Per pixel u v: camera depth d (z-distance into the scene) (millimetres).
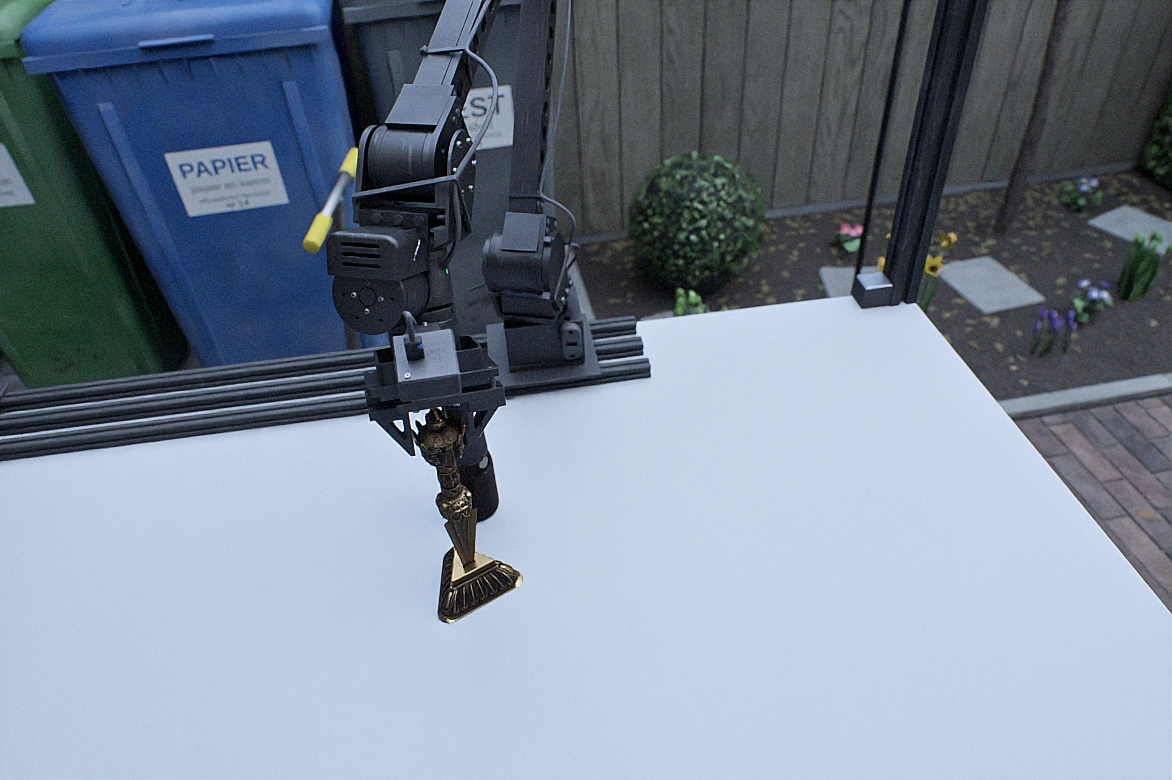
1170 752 659
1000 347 2391
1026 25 2776
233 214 1890
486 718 709
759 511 876
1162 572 1768
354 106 2219
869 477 907
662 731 692
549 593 807
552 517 883
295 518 900
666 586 807
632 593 802
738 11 2571
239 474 958
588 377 1029
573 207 2884
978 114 2953
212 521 902
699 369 1069
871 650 742
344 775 676
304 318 2109
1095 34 2845
